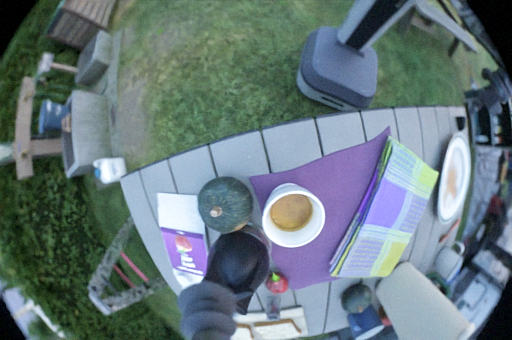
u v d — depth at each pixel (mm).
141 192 229
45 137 481
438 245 176
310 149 184
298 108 806
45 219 498
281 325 234
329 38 472
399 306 121
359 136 171
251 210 176
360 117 170
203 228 216
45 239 440
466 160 112
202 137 905
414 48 495
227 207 161
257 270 139
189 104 868
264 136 188
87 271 801
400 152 150
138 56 825
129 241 1209
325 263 214
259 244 174
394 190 164
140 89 883
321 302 236
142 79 860
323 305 238
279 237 153
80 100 625
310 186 193
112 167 879
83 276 718
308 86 627
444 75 453
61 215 707
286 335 246
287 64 755
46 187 571
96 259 980
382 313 202
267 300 235
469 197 601
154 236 246
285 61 743
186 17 720
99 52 657
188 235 219
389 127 160
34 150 360
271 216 171
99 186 1127
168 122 911
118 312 905
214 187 163
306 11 624
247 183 202
